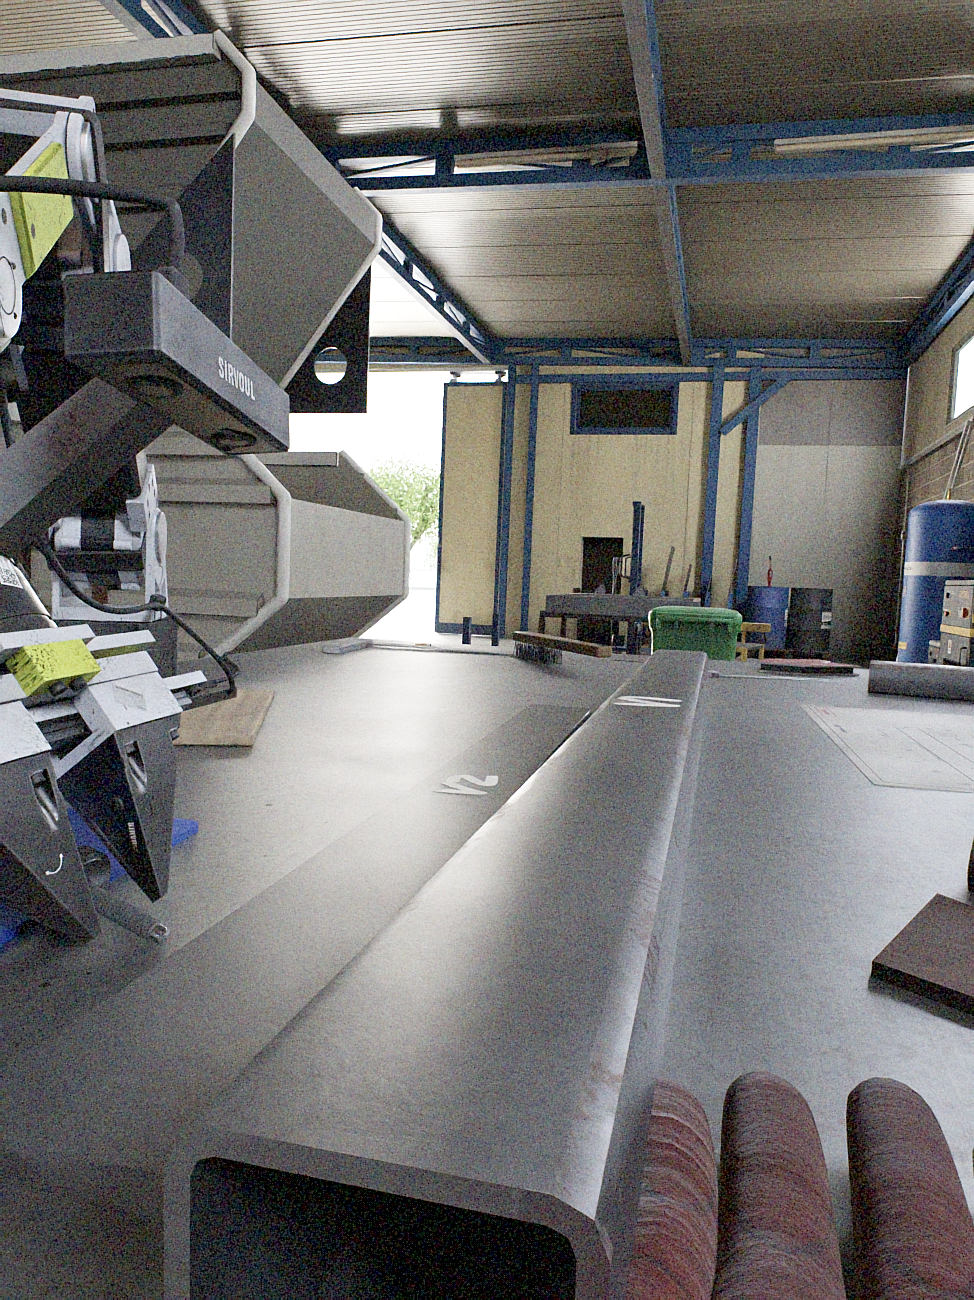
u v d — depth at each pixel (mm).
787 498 13358
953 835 496
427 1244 172
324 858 381
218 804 496
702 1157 174
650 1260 142
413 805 473
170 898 355
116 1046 227
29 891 289
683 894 384
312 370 3764
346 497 3686
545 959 171
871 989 300
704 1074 243
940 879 419
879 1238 158
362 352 3708
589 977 164
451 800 487
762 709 974
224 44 2598
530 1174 109
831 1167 207
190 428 339
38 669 305
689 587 13799
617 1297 118
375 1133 116
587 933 185
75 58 2711
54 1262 169
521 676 1198
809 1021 276
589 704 956
